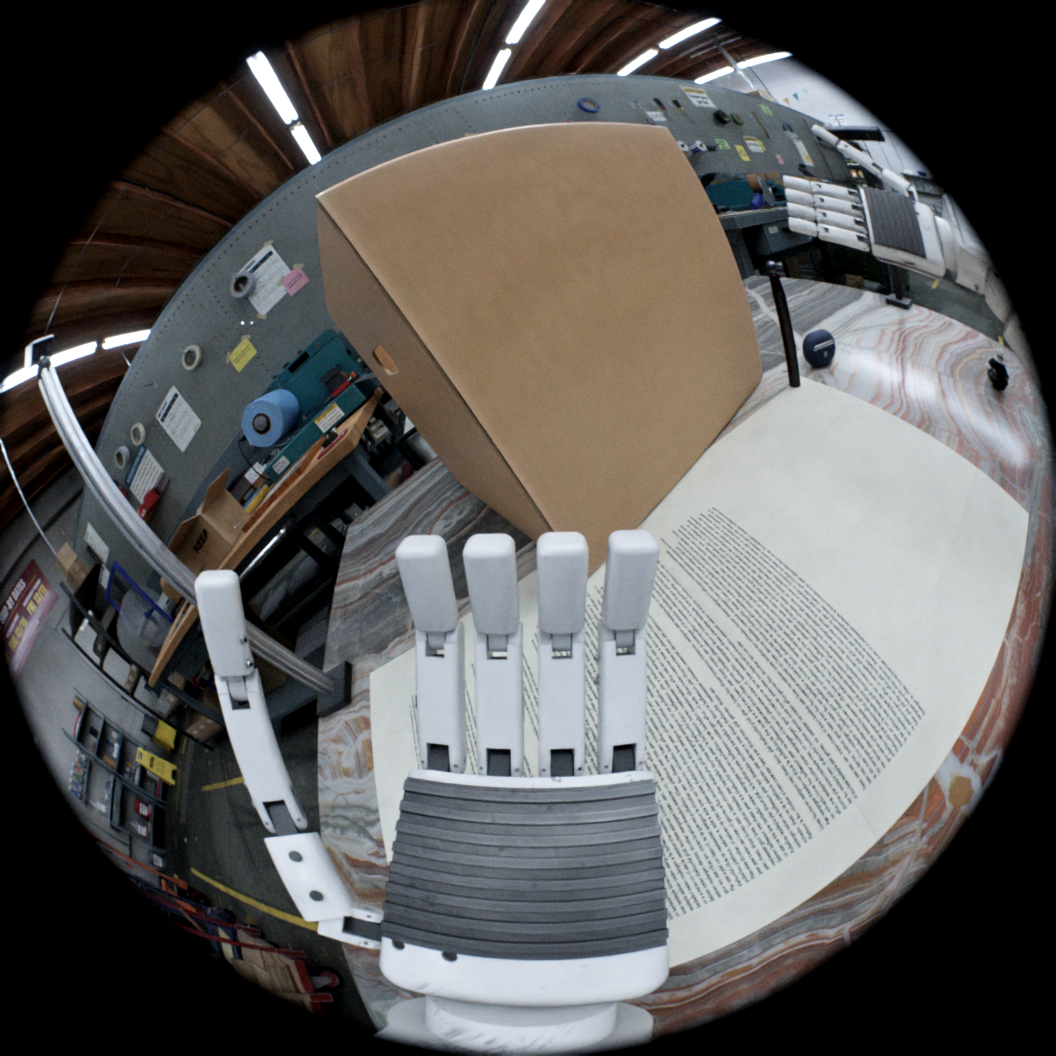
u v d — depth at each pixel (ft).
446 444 1.147
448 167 0.391
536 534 1.020
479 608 0.320
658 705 0.613
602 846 0.195
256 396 3.704
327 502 5.271
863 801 0.211
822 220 0.423
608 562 0.313
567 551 0.293
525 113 2.387
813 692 0.436
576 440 0.753
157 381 2.780
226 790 3.961
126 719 5.502
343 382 3.559
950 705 0.169
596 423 0.763
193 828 3.151
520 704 0.322
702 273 0.761
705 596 0.727
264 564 5.393
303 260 2.977
